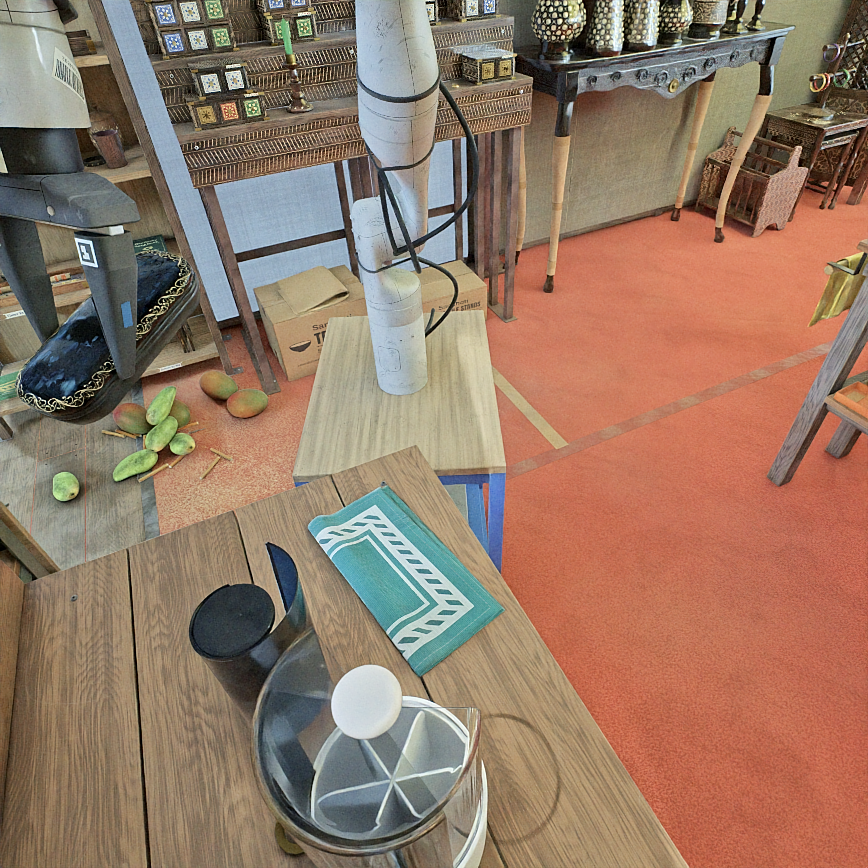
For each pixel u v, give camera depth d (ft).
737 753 3.842
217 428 6.564
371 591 2.054
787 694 4.108
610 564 4.979
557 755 1.666
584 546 5.131
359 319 3.958
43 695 1.867
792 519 5.244
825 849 3.437
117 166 5.635
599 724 4.017
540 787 1.607
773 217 9.433
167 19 4.849
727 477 5.657
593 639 4.481
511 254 7.338
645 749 3.886
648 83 7.187
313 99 5.642
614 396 6.658
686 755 3.847
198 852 1.532
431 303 7.449
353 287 7.141
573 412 6.483
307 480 2.898
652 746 3.897
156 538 2.326
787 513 5.297
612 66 6.841
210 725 1.773
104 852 1.541
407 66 1.938
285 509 2.408
